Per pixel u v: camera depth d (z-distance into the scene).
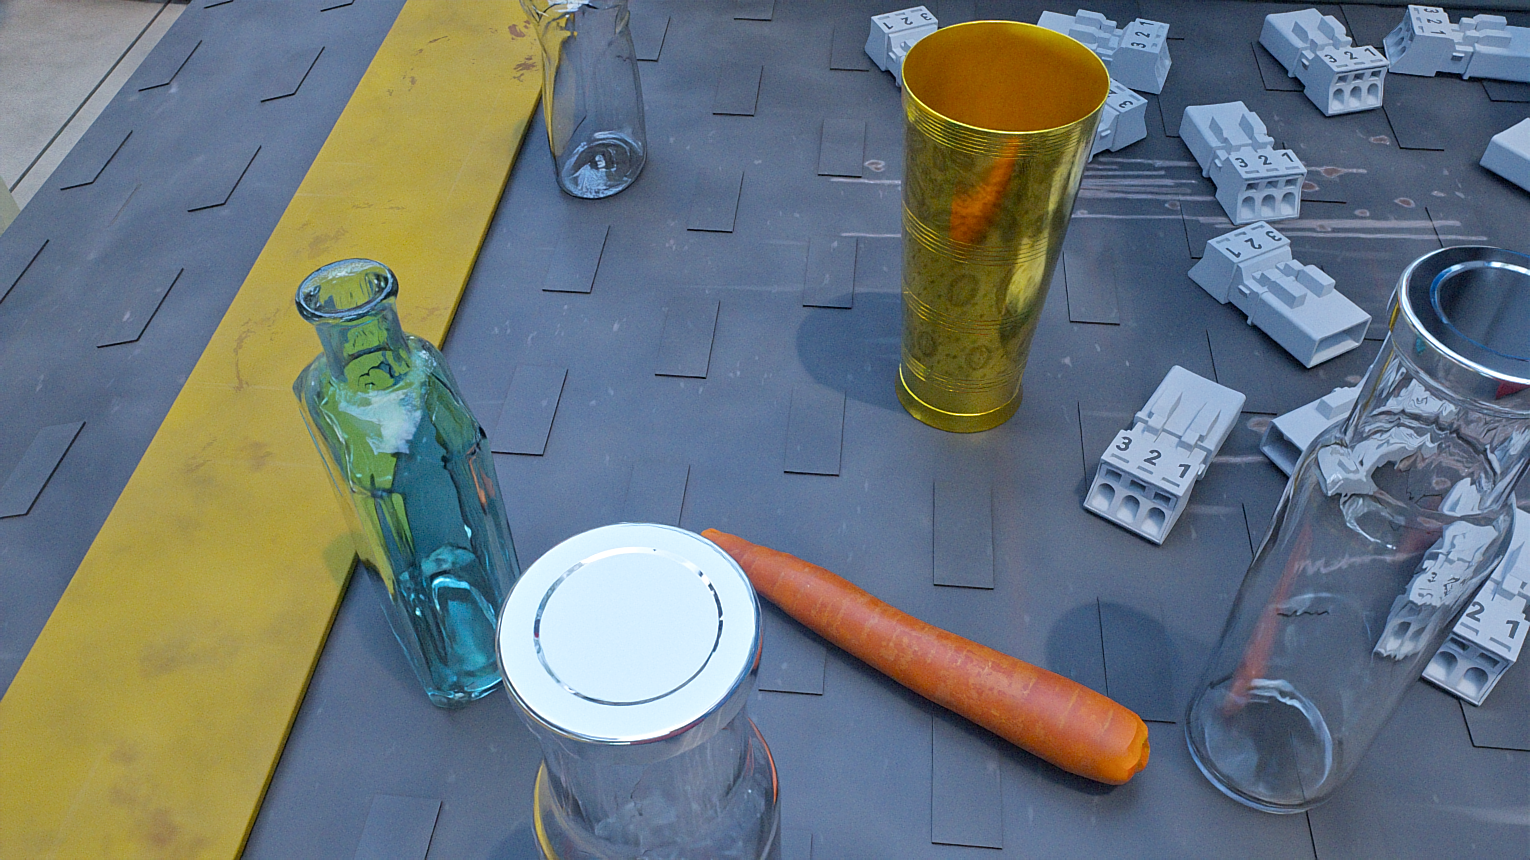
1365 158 0.646
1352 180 0.633
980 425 0.514
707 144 0.655
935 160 0.421
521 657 0.215
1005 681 0.407
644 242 0.600
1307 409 0.497
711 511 0.488
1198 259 0.591
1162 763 0.415
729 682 0.212
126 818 0.395
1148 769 0.414
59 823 0.394
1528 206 0.619
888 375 0.539
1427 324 0.274
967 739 0.420
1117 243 0.599
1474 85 0.692
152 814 0.396
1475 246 0.292
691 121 0.670
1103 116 0.635
